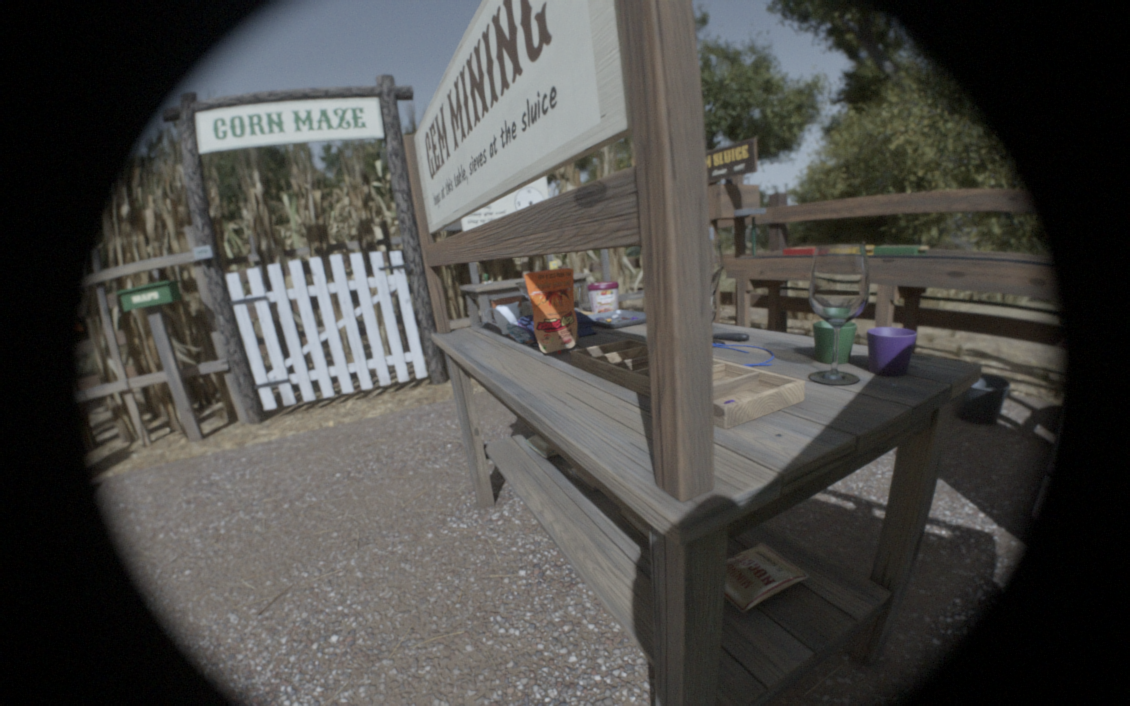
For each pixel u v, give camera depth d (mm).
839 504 1409
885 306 2036
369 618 1120
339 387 3630
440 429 2465
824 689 786
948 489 1377
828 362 717
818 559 867
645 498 395
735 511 385
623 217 375
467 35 670
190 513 1710
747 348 874
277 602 1183
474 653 994
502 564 1314
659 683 530
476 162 770
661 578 463
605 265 3920
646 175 319
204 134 2328
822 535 1271
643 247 344
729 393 609
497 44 570
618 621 787
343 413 2928
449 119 870
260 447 2426
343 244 3861
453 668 952
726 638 712
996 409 1736
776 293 2983
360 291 2983
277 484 1950
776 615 743
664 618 478
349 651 1007
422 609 1148
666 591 459
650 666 917
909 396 546
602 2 350
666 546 438
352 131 2727
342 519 1627
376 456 2182
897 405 523
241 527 1596
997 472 1406
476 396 3002
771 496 405
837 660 850
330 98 2647
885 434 489
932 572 1035
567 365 883
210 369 2698
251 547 1463
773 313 3039
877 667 805
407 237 3064
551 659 962
